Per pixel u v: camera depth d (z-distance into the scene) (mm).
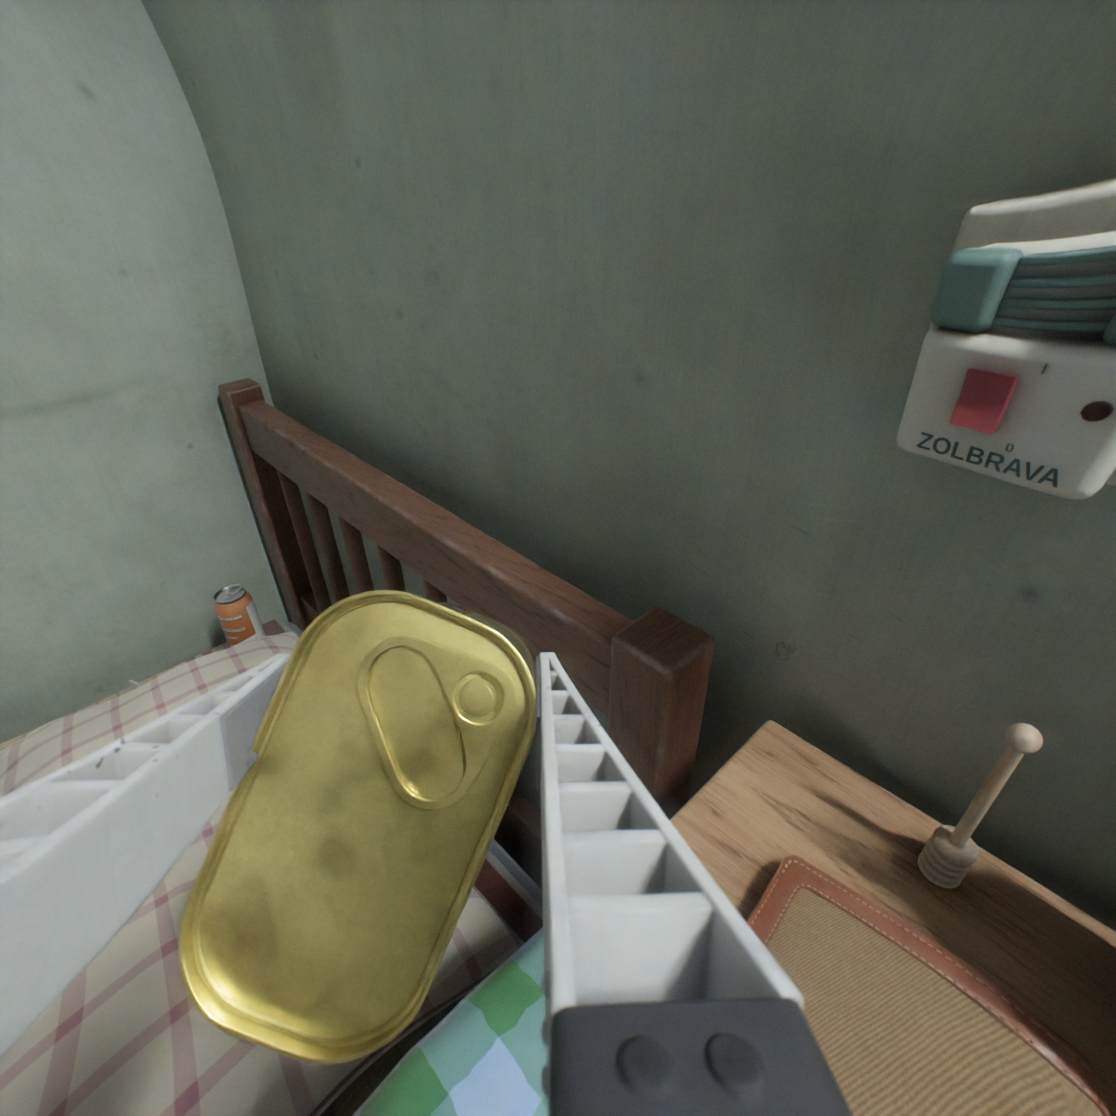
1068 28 210
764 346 318
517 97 368
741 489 364
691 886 74
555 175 372
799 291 293
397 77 440
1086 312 174
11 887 74
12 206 679
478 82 385
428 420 607
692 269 330
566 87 340
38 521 784
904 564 309
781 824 329
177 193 749
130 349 778
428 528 545
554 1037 53
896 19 232
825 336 293
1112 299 165
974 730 314
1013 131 219
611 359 399
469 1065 235
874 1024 236
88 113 690
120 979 440
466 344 509
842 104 248
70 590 840
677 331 353
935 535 291
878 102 240
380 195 515
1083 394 170
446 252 480
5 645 817
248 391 844
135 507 859
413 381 598
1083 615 257
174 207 752
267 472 910
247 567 1020
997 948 275
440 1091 229
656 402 385
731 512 376
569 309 409
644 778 424
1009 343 179
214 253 801
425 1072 234
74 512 807
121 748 103
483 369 506
